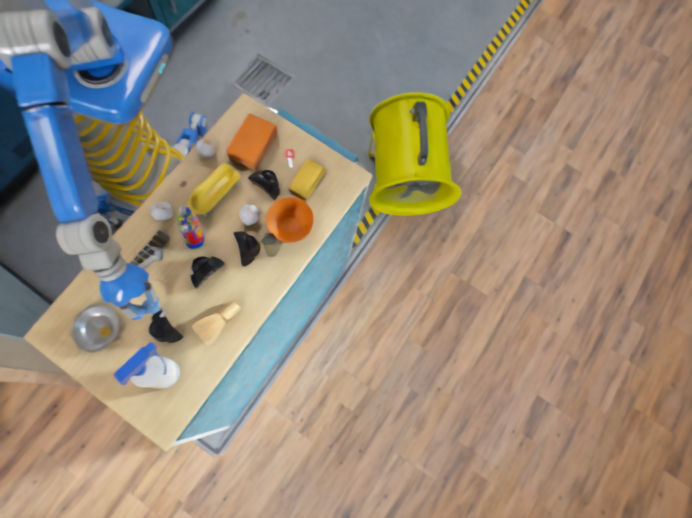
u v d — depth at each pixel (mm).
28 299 1705
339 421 1912
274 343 1500
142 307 1032
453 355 2017
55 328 1096
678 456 1935
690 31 2635
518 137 2369
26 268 2039
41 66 792
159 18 2218
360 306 2062
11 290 1644
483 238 2191
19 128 1924
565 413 1965
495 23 2590
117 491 1790
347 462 1866
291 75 2416
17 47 785
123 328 1104
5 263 2041
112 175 1740
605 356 2048
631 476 1900
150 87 1241
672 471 1916
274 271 1165
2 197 2112
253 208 1175
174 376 1038
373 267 2120
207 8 2522
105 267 900
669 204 2297
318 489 1831
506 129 2380
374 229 2175
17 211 2117
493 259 2161
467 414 1945
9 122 1868
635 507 1867
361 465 1865
